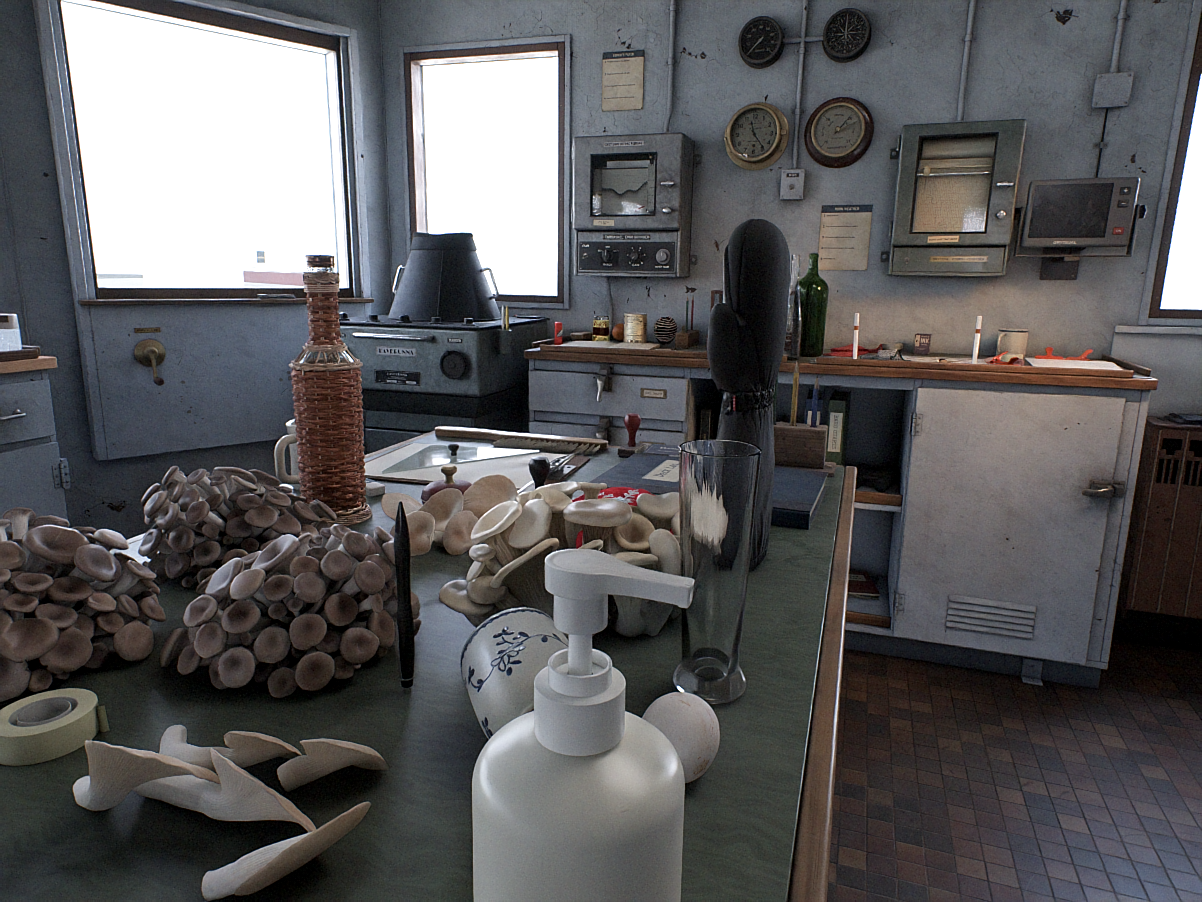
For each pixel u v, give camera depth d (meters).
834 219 2.687
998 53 2.458
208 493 0.816
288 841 0.385
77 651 0.579
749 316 0.734
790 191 2.674
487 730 0.472
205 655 0.554
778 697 0.570
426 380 2.599
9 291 2.461
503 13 2.910
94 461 2.688
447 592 0.642
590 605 0.274
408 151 3.125
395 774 0.478
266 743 0.464
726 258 0.743
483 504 0.897
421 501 1.032
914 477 2.300
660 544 0.645
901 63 2.543
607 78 2.834
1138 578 2.476
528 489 1.050
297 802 0.453
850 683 2.318
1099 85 2.362
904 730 2.087
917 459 2.288
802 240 2.734
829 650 0.643
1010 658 2.379
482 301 2.791
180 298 2.742
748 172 2.747
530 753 0.284
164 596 0.729
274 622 0.596
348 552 0.588
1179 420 2.392
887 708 2.190
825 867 0.412
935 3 2.485
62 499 2.226
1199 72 2.314
